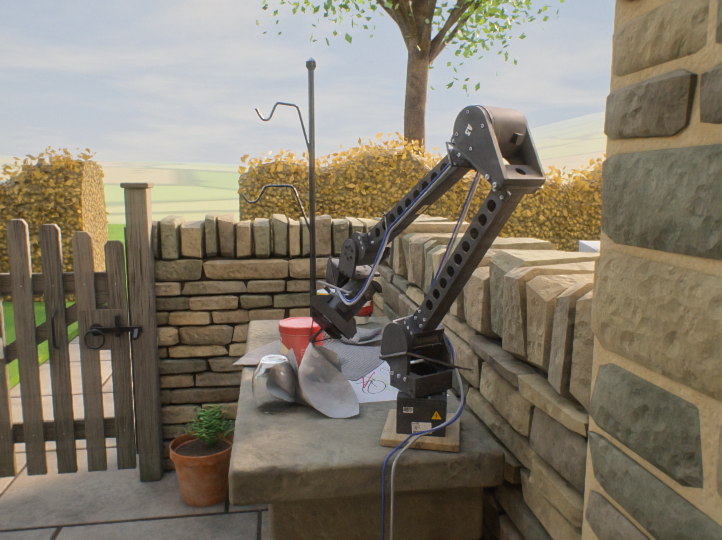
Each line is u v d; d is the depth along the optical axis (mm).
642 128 634
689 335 570
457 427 1022
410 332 982
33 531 2036
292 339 1285
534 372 979
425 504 1030
